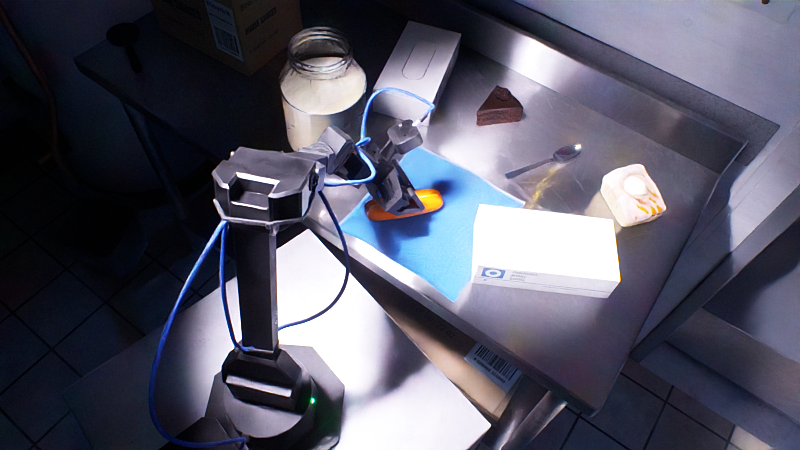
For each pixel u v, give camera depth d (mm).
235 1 1112
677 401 1808
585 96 1253
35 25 1435
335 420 863
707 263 1418
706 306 1671
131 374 894
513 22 1278
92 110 1688
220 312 960
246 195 596
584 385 917
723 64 1064
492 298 995
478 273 977
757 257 1442
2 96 2025
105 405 865
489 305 987
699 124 1132
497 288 1007
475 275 984
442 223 1076
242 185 598
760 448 1738
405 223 1072
